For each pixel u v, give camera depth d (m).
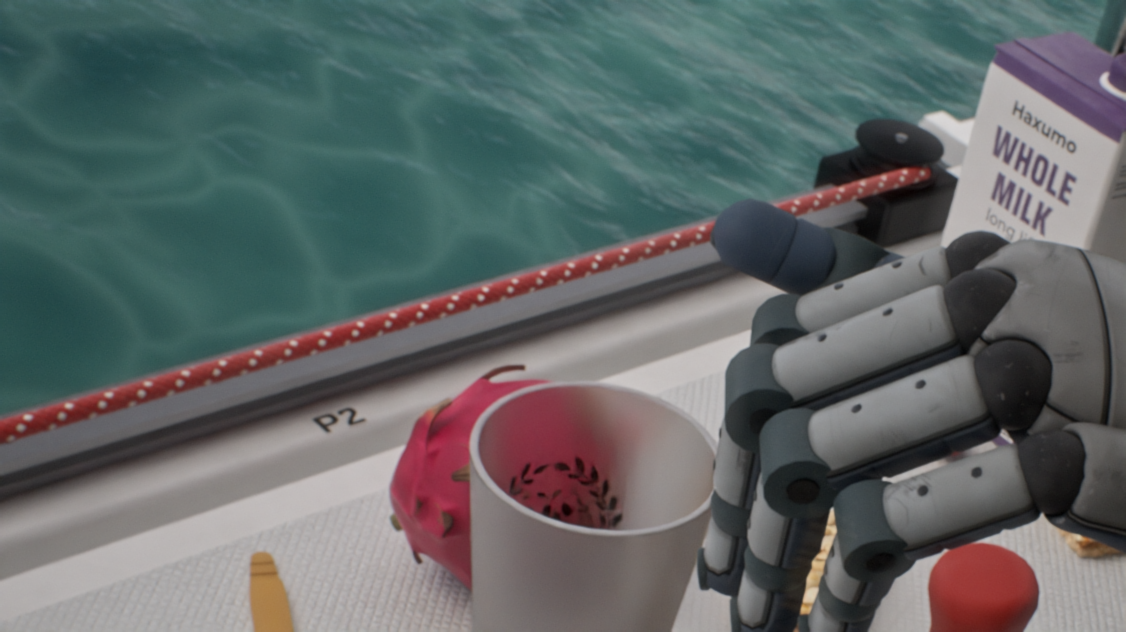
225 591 0.797
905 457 0.357
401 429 0.949
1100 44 1.230
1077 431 0.345
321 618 0.796
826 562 0.363
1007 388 0.349
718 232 0.405
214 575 0.804
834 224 1.149
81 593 0.782
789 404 0.373
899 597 0.881
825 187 1.175
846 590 0.359
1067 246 0.385
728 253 0.404
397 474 0.794
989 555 0.712
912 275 0.385
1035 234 0.935
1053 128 0.909
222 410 0.905
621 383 0.978
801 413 0.367
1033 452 0.341
